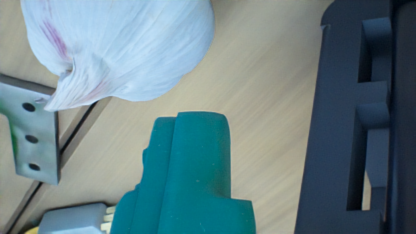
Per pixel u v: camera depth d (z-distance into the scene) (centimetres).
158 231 7.3
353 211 13.1
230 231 7.3
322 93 15.6
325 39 16.9
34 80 23.8
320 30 19.3
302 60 20.3
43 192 29.9
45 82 23.8
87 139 25.9
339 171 13.9
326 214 13.2
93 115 24.9
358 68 15.7
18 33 22.1
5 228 33.7
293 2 18.7
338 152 14.2
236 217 7.5
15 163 27.6
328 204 13.4
